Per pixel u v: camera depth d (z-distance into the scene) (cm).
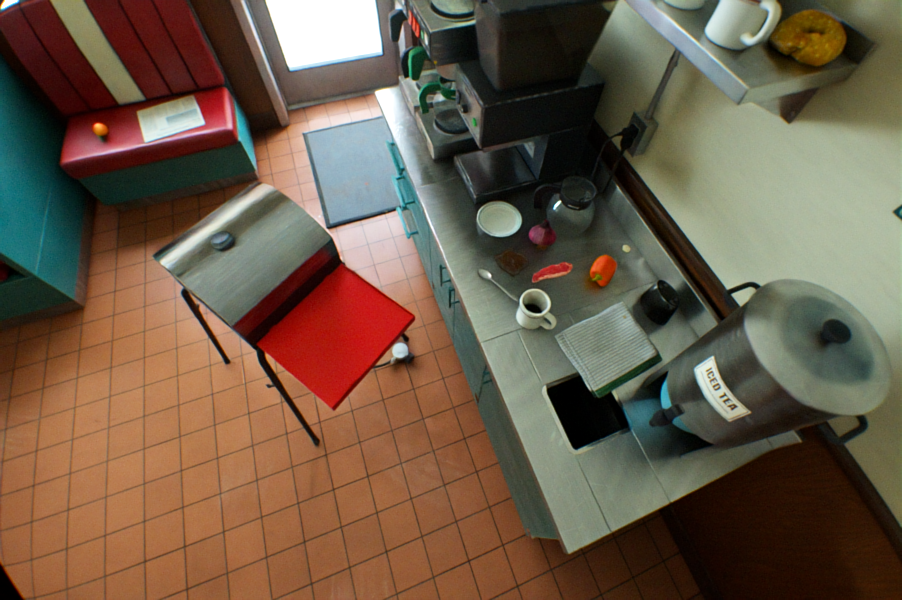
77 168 209.2
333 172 270.8
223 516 170.8
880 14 63.4
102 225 242.9
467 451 188.3
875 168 71.1
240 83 259.1
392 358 206.5
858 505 91.5
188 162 234.7
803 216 85.9
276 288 125.9
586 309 124.8
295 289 134.1
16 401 189.7
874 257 75.3
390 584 161.7
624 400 111.1
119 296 219.8
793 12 75.4
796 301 70.4
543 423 107.2
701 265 115.4
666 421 86.7
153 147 215.9
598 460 103.1
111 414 189.1
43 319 211.2
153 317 214.6
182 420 189.4
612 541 172.3
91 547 162.7
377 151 282.4
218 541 166.2
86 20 194.6
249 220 129.0
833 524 99.1
